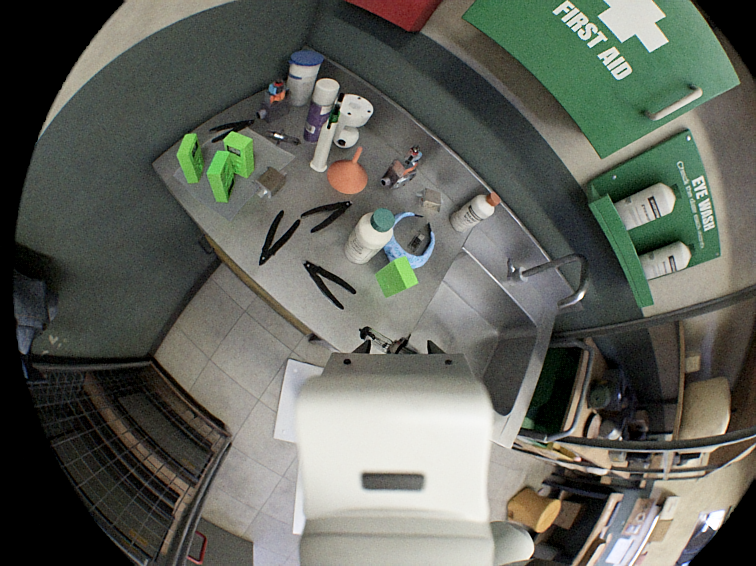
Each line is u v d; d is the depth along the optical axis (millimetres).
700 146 182
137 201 329
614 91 192
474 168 587
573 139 389
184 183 351
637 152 311
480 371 816
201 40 185
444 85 442
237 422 900
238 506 703
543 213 574
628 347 715
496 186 594
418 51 393
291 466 953
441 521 57
